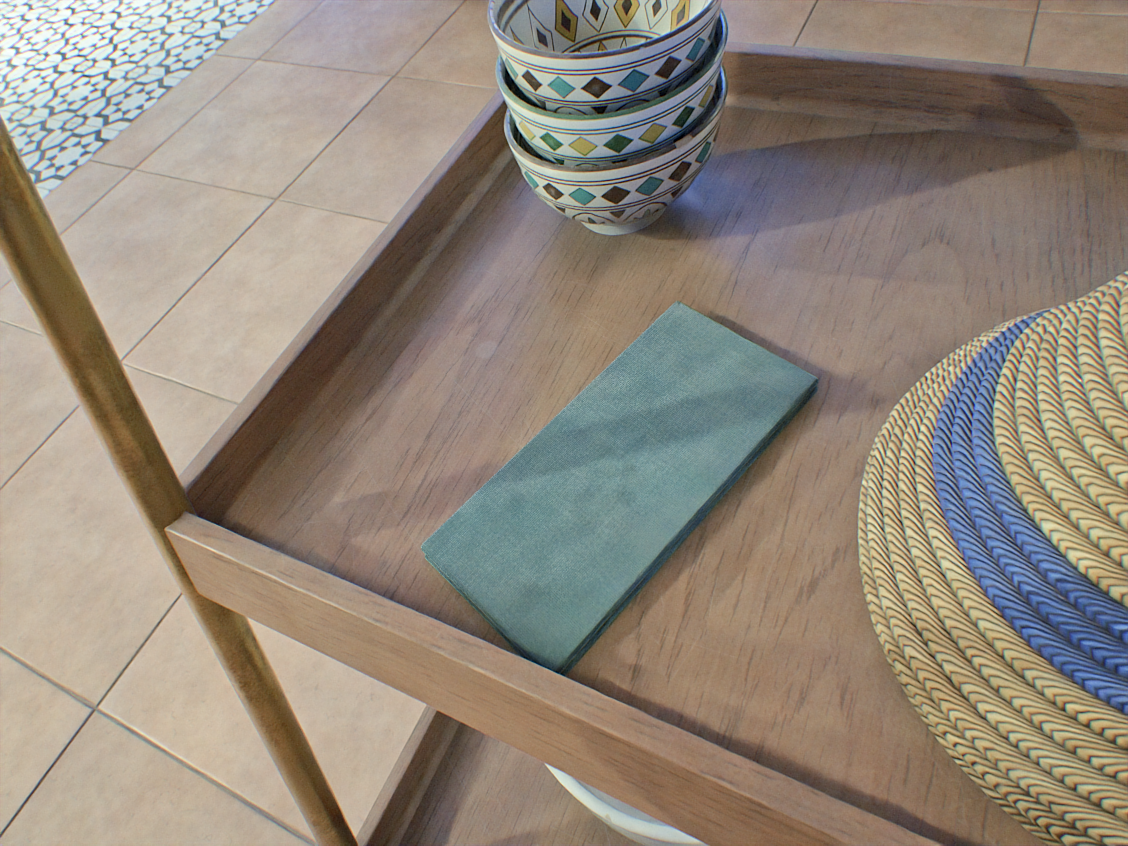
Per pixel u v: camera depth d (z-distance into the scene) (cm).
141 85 216.3
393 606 37.6
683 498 41.4
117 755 101.4
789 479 42.1
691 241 54.7
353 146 179.7
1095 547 30.1
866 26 173.8
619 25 56.6
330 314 51.2
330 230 161.9
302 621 40.9
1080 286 46.6
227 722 101.7
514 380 49.7
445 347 52.5
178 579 45.0
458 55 196.9
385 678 39.9
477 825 67.3
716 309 50.4
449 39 202.7
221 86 207.9
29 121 215.0
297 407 50.0
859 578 38.2
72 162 197.0
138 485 41.2
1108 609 29.4
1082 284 46.7
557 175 51.2
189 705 104.0
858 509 40.4
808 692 35.5
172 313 154.0
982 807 31.7
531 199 60.6
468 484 45.4
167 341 149.2
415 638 36.4
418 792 69.5
